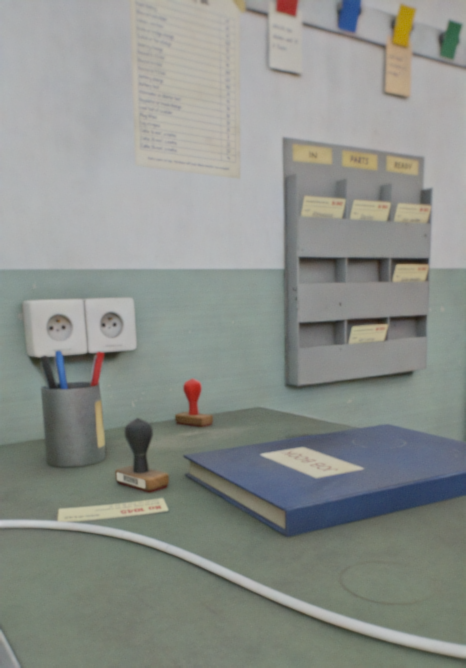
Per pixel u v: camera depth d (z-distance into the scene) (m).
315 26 1.116
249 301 1.137
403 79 1.248
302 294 1.160
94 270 0.969
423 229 1.310
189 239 1.051
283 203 1.142
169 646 0.353
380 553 0.470
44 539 0.524
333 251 1.184
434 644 0.333
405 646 0.344
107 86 0.935
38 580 0.445
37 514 0.588
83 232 0.950
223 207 1.077
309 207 1.135
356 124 1.210
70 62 0.901
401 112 1.270
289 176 1.126
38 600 0.414
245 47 1.052
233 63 1.043
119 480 0.672
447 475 0.581
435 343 1.441
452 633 0.355
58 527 0.542
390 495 0.551
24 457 0.818
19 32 0.858
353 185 1.225
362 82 1.202
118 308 0.951
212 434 0.917
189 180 1.034
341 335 1.245
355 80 1.192
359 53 1.187
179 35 0.983
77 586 0.433
